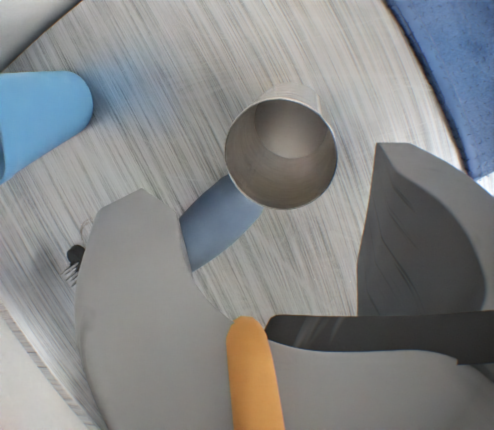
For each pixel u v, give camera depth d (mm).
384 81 169
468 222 52
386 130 177
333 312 230
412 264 75
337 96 185
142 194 104
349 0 162
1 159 229
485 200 55
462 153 153
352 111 184
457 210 55
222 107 219
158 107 238
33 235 317
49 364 278
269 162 196
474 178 150
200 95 223
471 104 137
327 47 178
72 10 240
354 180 196
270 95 141
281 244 232
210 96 220
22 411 255
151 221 88
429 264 66
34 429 255
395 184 79
